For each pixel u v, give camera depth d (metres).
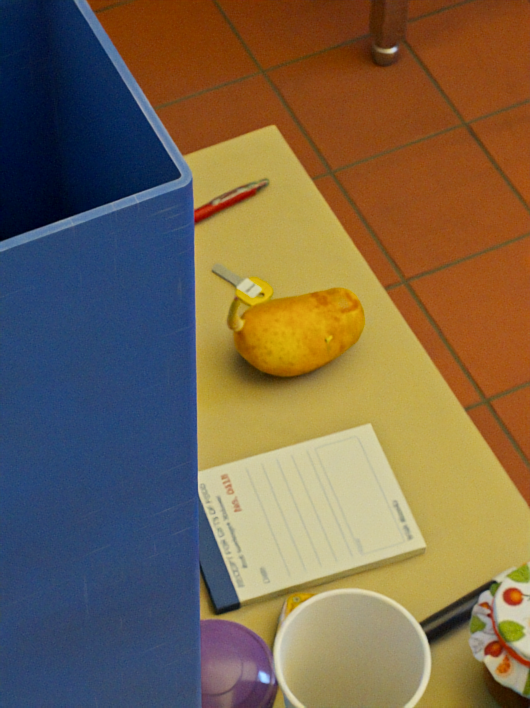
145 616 0.459
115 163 0.386
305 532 1.317
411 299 2.413
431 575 1.310
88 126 0.395
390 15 2.562
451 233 2.477
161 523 0.429
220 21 2.693
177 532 0.435
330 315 1.378
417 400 1.394
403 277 2.436
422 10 2.713
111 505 0.414
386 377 1.406
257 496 1.333
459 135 2.576
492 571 1.313
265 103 2.603
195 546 0.445
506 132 2.581
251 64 2.646
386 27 2.577
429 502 1.344
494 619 1.190
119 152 0.380
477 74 2.643
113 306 0.361
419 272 2.439
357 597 1.145
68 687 0.468
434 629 1.268
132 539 0.429
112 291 0.357
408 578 1.308
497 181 2.530
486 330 2.387
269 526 1.320
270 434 1.375
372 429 1.368
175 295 0.367
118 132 0.375
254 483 1.340
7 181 0.425
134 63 2.642
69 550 0.420
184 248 0.358
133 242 0.349
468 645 1.280
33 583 0.423
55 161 0.428
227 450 1.366
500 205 2.506
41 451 0.386
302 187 1.510
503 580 1.201
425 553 1.320
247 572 1.298
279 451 1.355
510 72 2.646
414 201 2.507
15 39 0.394
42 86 0.409
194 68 2.639
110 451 0.398
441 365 2.355
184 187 0.345
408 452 1.368
